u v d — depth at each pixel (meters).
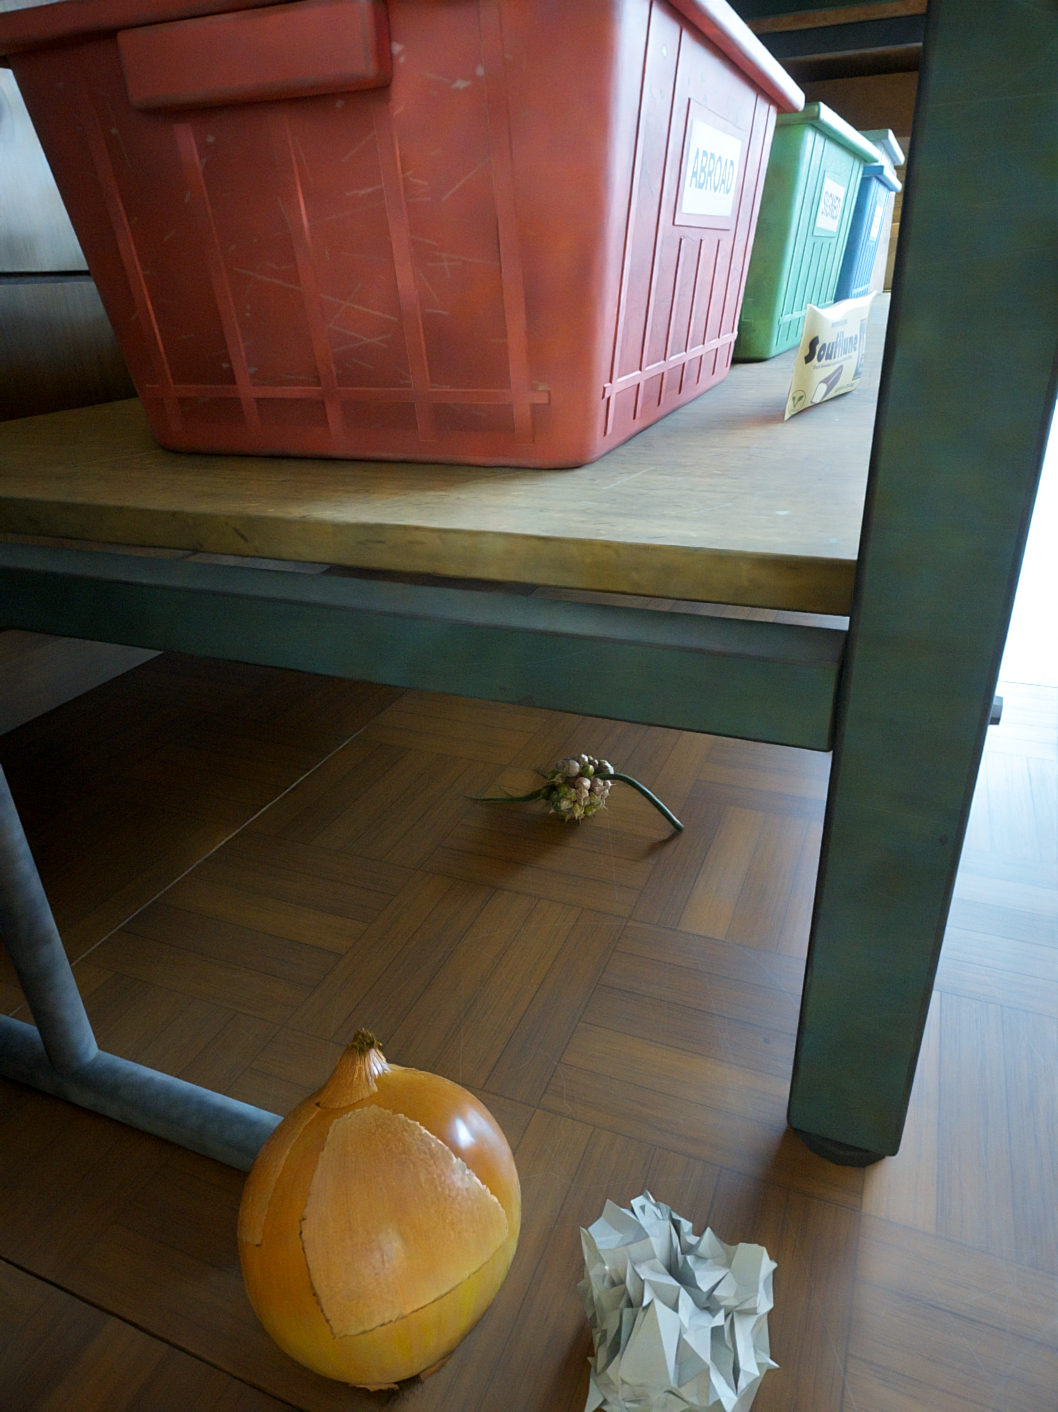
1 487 0.428
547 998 0.420
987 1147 0.342
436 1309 0.245
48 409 0.700
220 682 0.759
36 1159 0.352
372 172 0.375
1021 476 0.218
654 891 0.488
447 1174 0.256
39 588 0.378
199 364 0.455
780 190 0.737
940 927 0.278
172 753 0.648
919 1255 0.307
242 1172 0.344
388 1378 0.253
